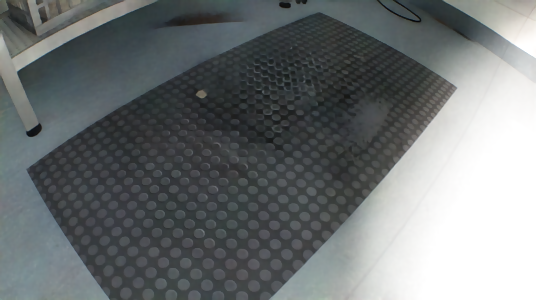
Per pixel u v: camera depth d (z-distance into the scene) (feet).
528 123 2.984
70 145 2.461
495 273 1.937
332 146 2.505
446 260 2.001
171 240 2.028
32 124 2.473
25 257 1.927
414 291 1.884
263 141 2.509
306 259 1.994
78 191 2.213
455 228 2.142
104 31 3.578
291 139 2.531
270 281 1.904
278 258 1.982
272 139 2.524
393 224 2.151
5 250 1.943
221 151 2.442
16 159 2.402
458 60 3.565
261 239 2.050
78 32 2.340
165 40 3.385
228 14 3.772
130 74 3.016
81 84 2.947
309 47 3.327
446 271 1.956
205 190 2.243
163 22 3.650
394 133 2.625
